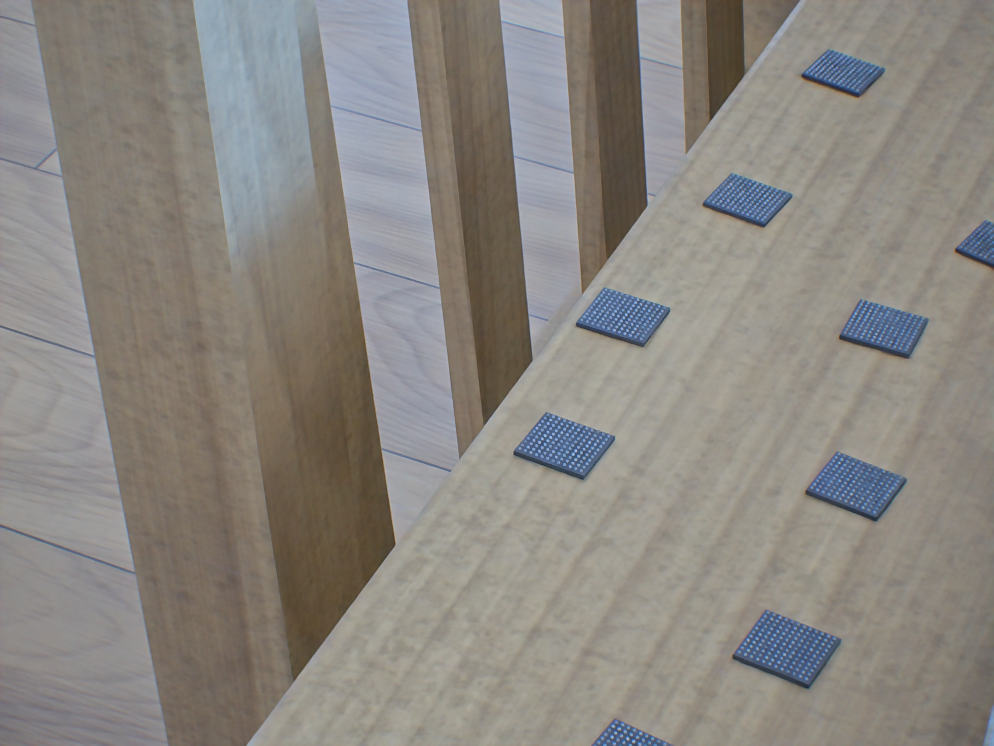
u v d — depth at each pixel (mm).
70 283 1746
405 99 1930
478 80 660
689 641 410
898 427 452
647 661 407
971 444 449
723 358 466
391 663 405
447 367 1689
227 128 494
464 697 400
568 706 399
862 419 454
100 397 1656
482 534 428
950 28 555
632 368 463
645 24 2021
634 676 404
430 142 656
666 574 422
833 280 484
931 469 444
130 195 505
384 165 1863
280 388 533
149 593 566
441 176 660
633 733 393
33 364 1679
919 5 562
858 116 527
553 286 1759
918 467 444
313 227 534
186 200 500
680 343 469
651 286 481
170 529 552
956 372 465
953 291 483
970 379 463
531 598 417
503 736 394
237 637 562
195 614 564
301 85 518
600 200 753
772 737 395
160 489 547
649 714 398
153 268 513
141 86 489
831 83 535
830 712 399
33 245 1778
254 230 511
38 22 491
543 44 1994
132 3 479
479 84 661
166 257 510
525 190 1844
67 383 1666
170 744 591
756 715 398
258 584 551
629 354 466
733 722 397
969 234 495
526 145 1888
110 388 536
